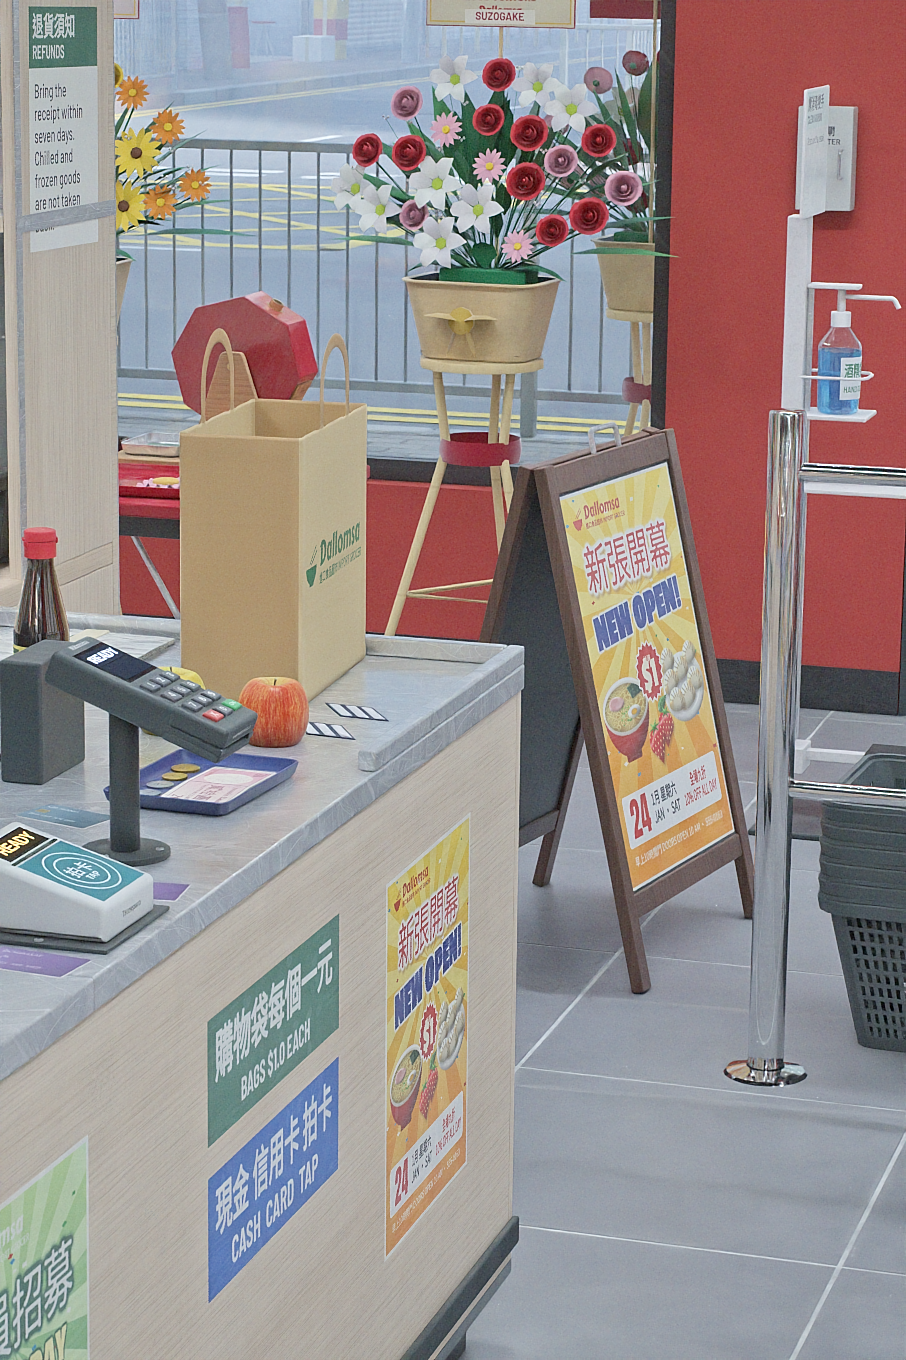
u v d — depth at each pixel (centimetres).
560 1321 415.1
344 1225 339.8
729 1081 503.1
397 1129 354.7
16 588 412.0
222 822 317.3
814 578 741.3
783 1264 433.8
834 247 724.7
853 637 741.4
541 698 574.9
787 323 632.2
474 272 713.9
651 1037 522.7
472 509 761.9
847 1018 533.2
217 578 362.2
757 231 729.0
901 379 726.3
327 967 328.0
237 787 327.2
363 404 384.0
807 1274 430.7
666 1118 487.0
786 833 496.8
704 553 747.7
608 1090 498.5
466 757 369.2
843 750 709.5
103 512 436.6
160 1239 289.8
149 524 569.2
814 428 734.3
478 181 716.8
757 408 737.2
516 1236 402.0
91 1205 274.0
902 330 724.0
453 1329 382.0
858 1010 517.3
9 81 400.4
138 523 569.8
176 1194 292.7
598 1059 512.2
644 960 545.0
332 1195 335.2
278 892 312.5
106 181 429.2
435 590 732.2
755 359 735.0
